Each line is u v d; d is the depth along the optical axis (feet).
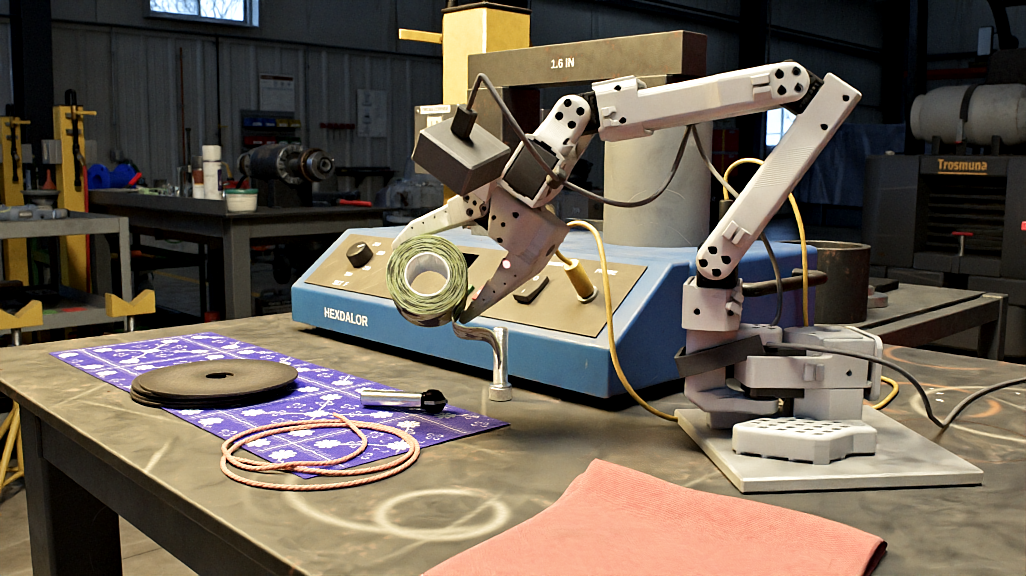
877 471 1.752
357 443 2.001
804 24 59.432
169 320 15.732
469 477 1.805
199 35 31.318
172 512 2.055
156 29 29.465
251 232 10.570
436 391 2.228
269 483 1.757
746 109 1.803
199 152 31.262
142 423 2.143
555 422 2.191
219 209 10.284
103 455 1.973
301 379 2.577
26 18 25.791
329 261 3.298
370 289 3.004
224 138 31.855
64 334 12.768
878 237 15.506
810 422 1.888
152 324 15.528
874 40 66.675
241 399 2.310
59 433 2.608
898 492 1.728
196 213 10.719
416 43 37.725
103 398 2.361
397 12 36.916
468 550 1.410
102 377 2.577
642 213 2.797
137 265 15.072
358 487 1.743
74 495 2.841
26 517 8.836
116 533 2.949
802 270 2.802
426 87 37.792
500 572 1.329
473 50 4.565
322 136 34.608
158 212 11.822
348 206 12.139
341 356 2.904
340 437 2.043
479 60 3.391
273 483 1.758
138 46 29.411
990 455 1.947
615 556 1.401
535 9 42.312
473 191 2.001
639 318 2.303
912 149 16.564
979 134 14.480
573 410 2.298
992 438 2.069
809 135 1.780
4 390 2.521
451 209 2.040
